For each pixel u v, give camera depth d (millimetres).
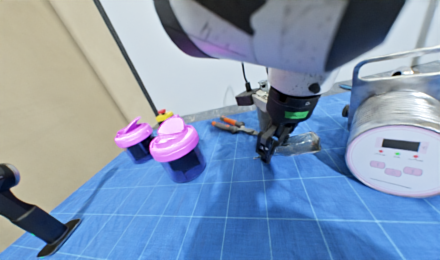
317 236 184
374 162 202
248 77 656
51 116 693
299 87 177
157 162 456
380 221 179
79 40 821
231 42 104
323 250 171
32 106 641
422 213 174
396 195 195
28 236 334
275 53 93
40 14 708
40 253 274
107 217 315
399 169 186
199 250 208
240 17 85
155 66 708
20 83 619
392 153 187
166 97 784
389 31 72
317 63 86
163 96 785
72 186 729
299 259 170
